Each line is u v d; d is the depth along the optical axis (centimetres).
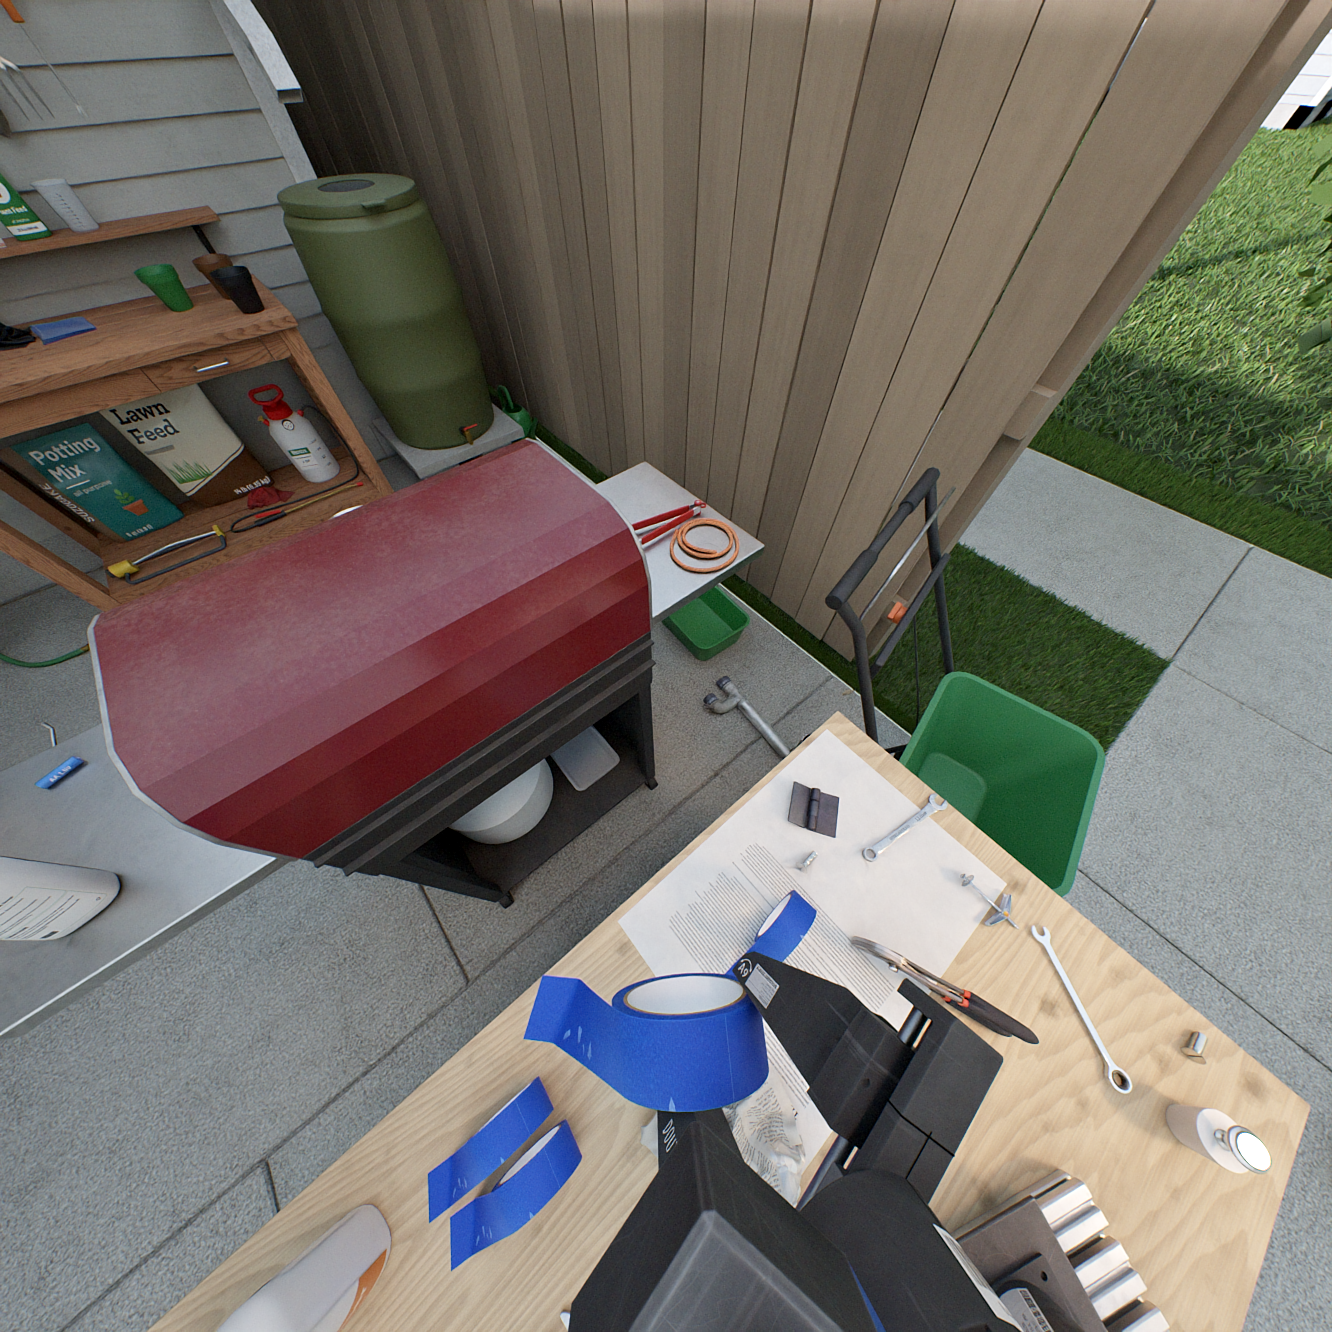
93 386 144.0
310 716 47.7
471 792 74.5
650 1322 7.1
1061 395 94.4
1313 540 213.5
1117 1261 38.3
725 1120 19.3
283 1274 33.2
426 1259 40.7
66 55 133.5
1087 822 90.2
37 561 161.1
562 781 141.7
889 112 82.8
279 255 185.2
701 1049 18.7
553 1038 26.2
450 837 126.4
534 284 196.4
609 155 132.6
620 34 111.3
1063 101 67.2
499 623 55.7
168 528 202.8
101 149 146.5
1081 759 100.4
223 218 170.6
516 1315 38.9
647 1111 45.9
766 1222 8.2
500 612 55.5
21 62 130.2
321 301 174.5
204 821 45.3
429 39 162.8
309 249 158.5
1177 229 71.0
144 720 44.1
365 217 153.7
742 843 60.1
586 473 247.5
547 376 232.2
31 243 141.9
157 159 153.8
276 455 227.3
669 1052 18.8
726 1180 8.4
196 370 153.6
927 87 77.5
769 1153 41.8
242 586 53.9
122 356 142.2
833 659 176.9
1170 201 68.5
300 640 49.4
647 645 78.5
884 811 62.3
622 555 62.3
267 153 166.9
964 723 115.2
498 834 114.0
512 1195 37.7
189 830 44.8
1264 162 641.6
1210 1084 46.7
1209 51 57.2
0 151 136.8
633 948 53.7
